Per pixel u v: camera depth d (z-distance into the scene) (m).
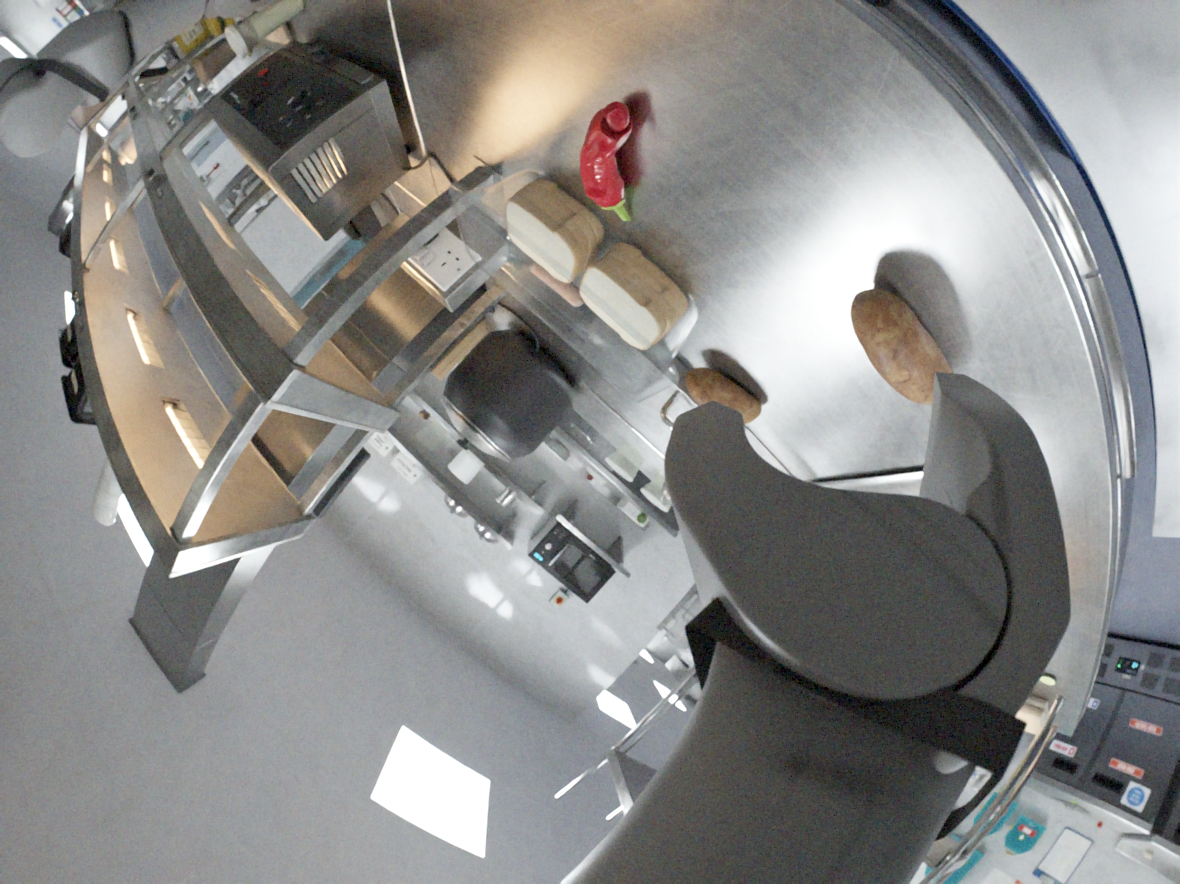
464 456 2.631
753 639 0.060
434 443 2.828
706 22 0.141
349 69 0.335
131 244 0.583
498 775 1.659
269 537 0.609
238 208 0.730
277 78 0.310
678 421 0.134
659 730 3.923
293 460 0.806
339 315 0.423
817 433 0.437
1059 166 0.234
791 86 0.151
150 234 2.512
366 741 1.260
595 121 0.247
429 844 0.938
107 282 0.403
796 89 0.151
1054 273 0.098
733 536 0.073
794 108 0.163
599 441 2.454
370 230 1.010
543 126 0.321
